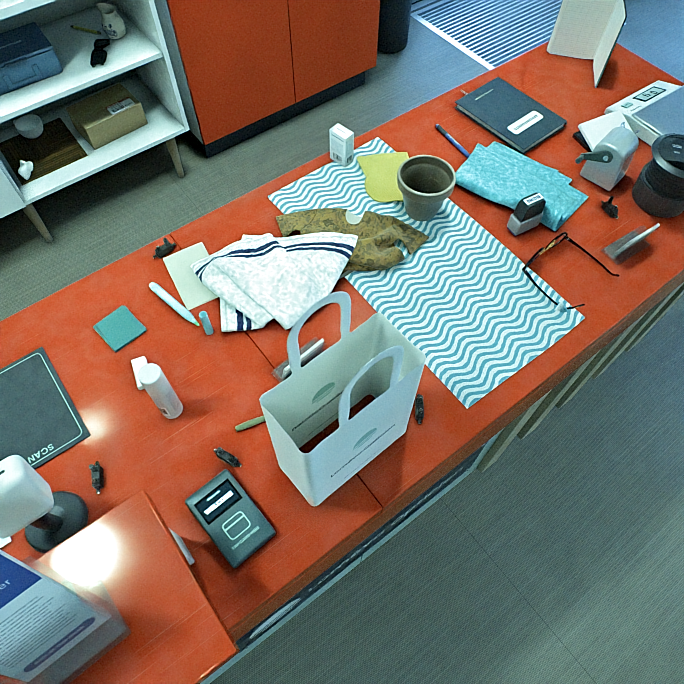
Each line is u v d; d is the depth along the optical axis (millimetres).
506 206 1165
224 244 1108
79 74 1876
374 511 844
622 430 1867
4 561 449
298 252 1053
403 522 1377
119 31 1958
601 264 1082
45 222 2325
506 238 1120
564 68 1412
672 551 1669
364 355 804
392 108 2711
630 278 1071
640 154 1250
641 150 1257
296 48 2321
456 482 1487
